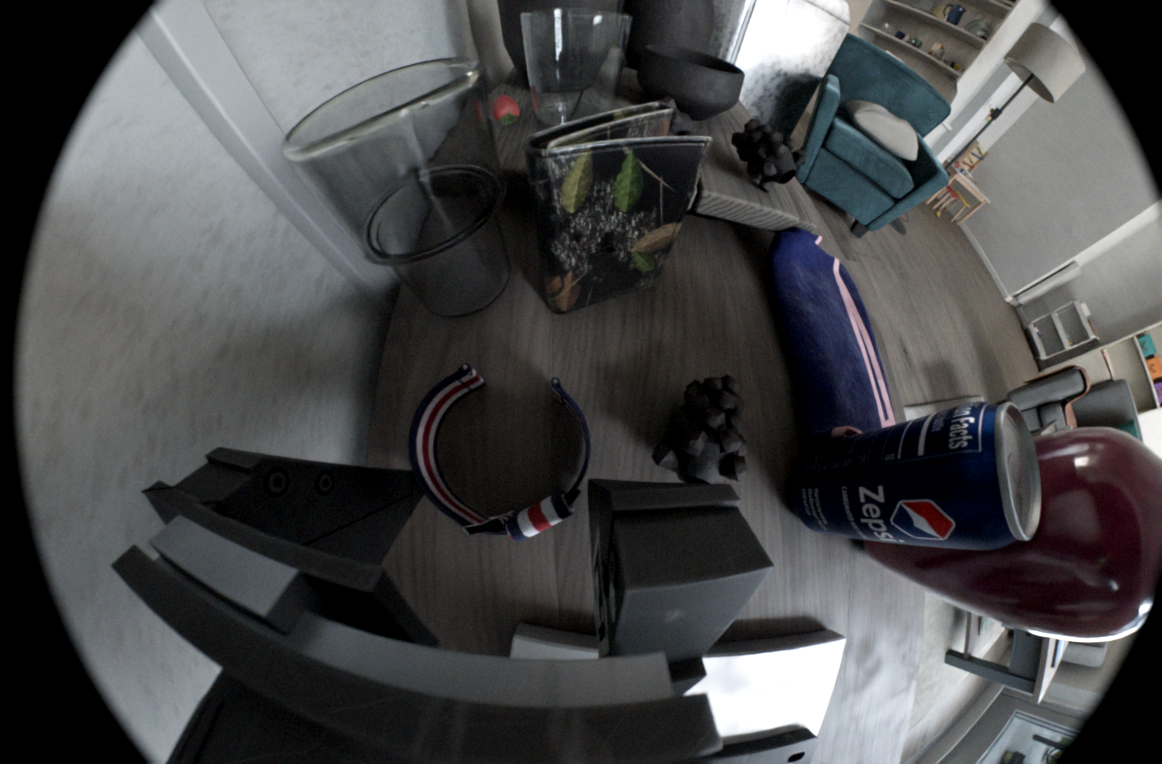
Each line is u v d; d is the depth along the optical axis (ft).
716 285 0.649
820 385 0.524
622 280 0.558
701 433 0.384
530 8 0.418
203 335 0.187
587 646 0.354
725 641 0.399
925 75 2.493
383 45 0.355
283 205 0.275
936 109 1.983
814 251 0.632
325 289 0.433
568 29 0.489
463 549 0.427
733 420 0.416
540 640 0.348
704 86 0.546
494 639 0.378
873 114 2.214
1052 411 1.619
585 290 0.538
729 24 2.012
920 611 0.401
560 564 0.435
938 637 1.634
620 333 0.583
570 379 0.543
